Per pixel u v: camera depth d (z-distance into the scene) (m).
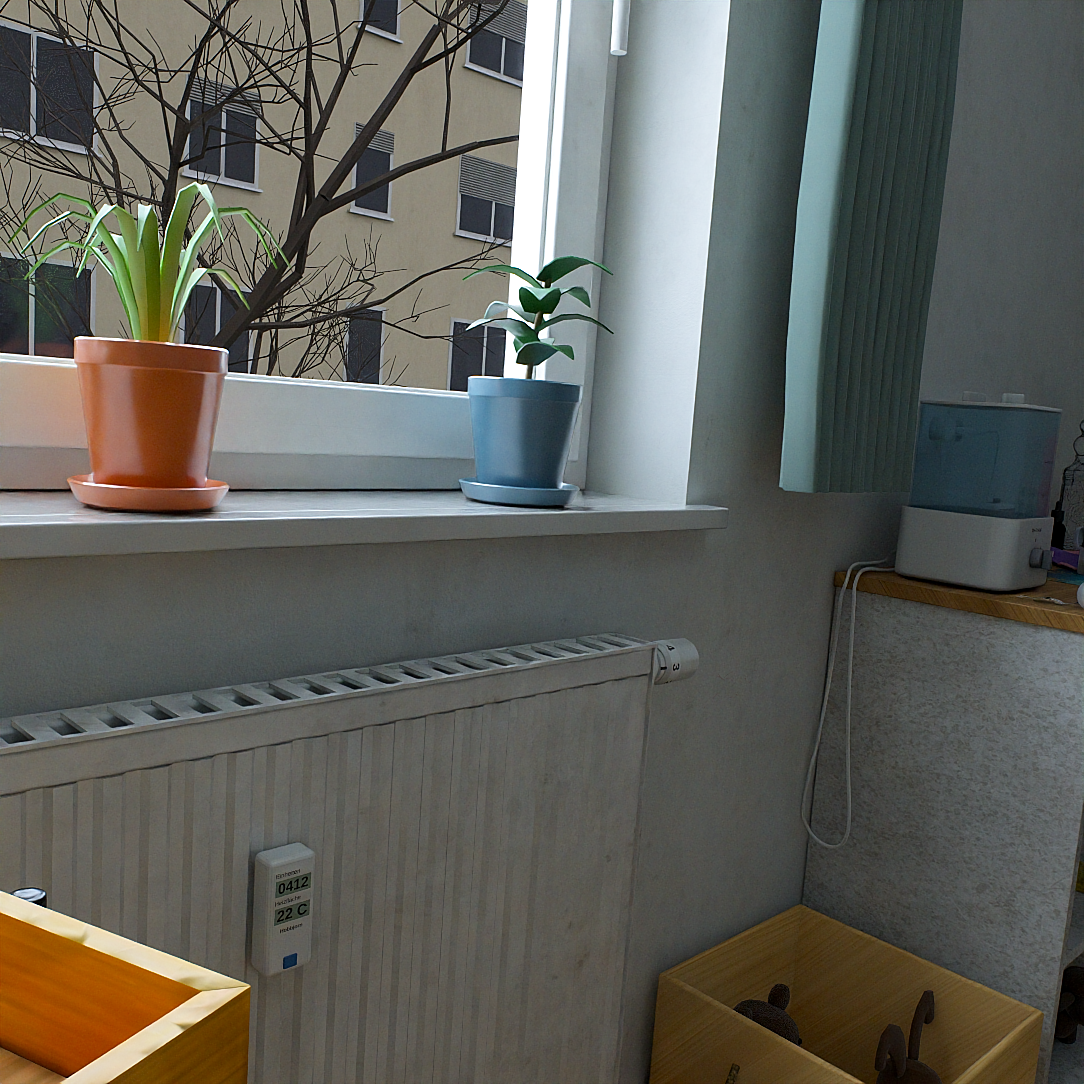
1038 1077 1.362
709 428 1.288
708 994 1.412
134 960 0.357
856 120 1.169
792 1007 1.572
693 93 1.243
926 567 1.476
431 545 1.012
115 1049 0.309
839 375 1.229
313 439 1.071
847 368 1.227
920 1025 1.365
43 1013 0.377
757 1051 1.235
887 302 1.268
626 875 1.148
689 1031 1.309
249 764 0.800
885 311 1.270
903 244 1.275
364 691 0.865
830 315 1.201
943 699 1.434
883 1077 1.342
